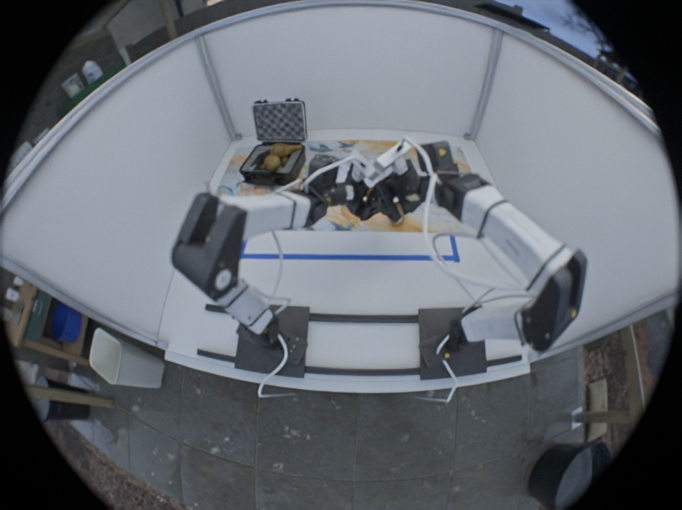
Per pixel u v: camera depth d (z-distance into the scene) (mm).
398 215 550
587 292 386
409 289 707
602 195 321
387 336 645
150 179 620
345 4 567
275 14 596
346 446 1135
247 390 1322
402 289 709
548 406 1045
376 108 1007
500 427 1064
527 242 255
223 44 685
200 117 837
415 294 698
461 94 868
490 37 572
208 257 277
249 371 614
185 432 1137
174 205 769
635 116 166
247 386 1335
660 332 857
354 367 609
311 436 1175
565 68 313
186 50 591
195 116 800
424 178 459
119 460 881
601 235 338
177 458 1014
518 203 743
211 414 1227
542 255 233
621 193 256
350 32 683
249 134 1148
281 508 889
